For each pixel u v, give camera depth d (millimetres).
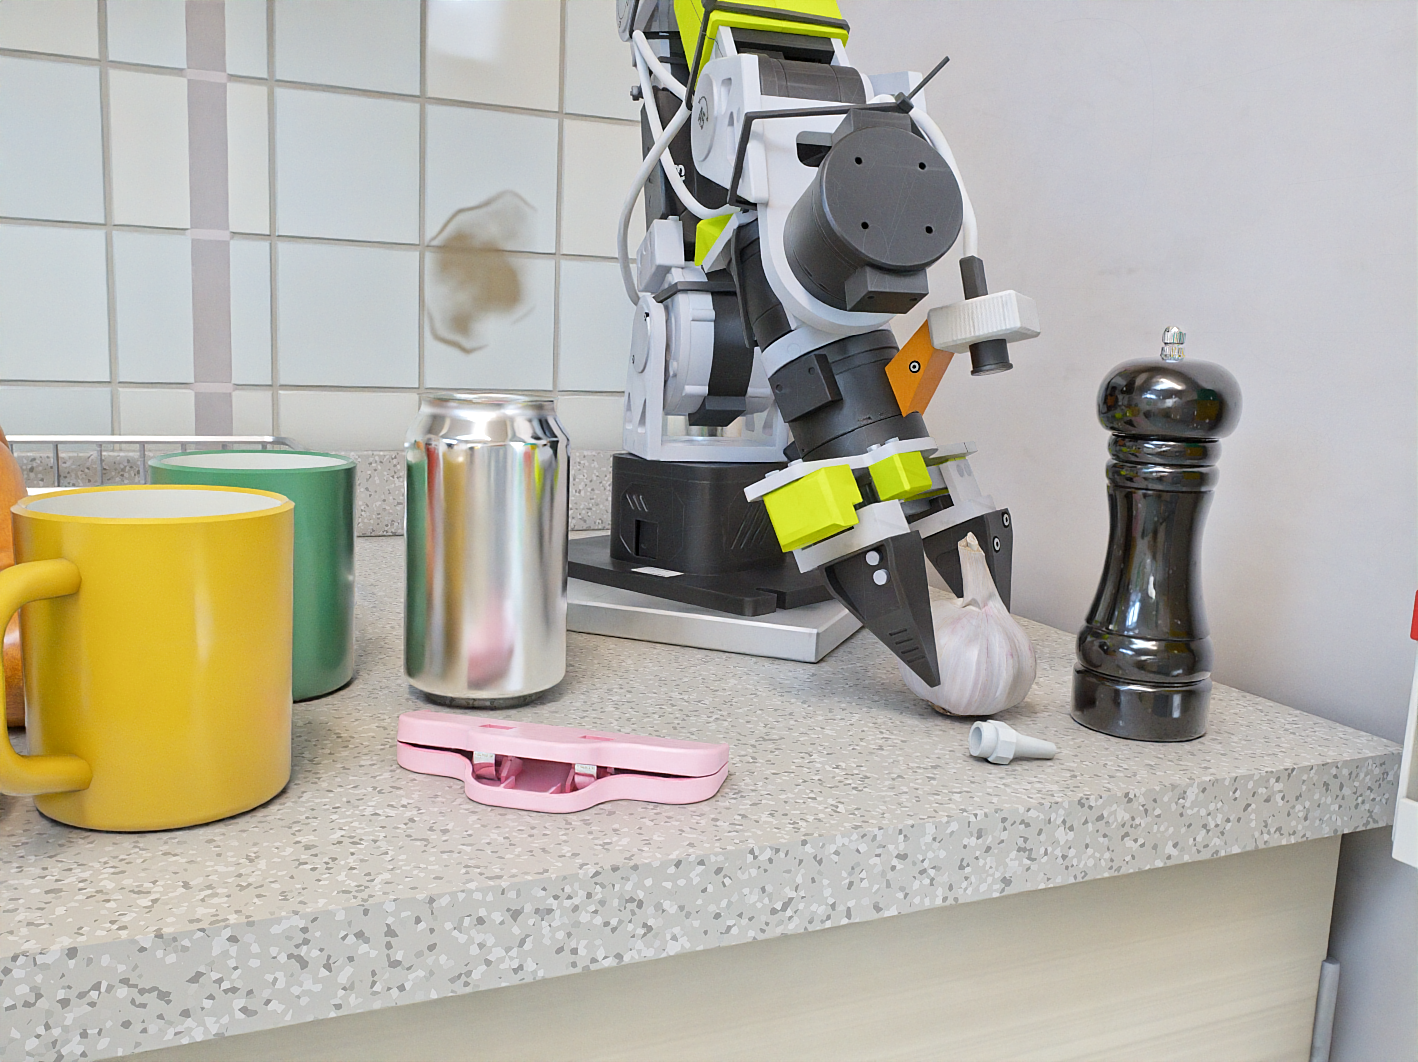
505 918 350
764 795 423
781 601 635
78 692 361
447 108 888
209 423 856
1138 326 655
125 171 812
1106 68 670
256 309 857
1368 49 532
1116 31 663
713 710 516
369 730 473
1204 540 620
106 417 830
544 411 499
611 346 966
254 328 859
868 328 508
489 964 350
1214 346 611
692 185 671
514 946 352
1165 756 480
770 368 540
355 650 588
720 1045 417
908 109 498
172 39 811
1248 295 591
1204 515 494
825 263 477
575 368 957
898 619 489
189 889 337
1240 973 517
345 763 437
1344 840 554
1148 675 492
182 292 837
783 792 426
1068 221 701
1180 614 493
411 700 513
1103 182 675
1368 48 532
